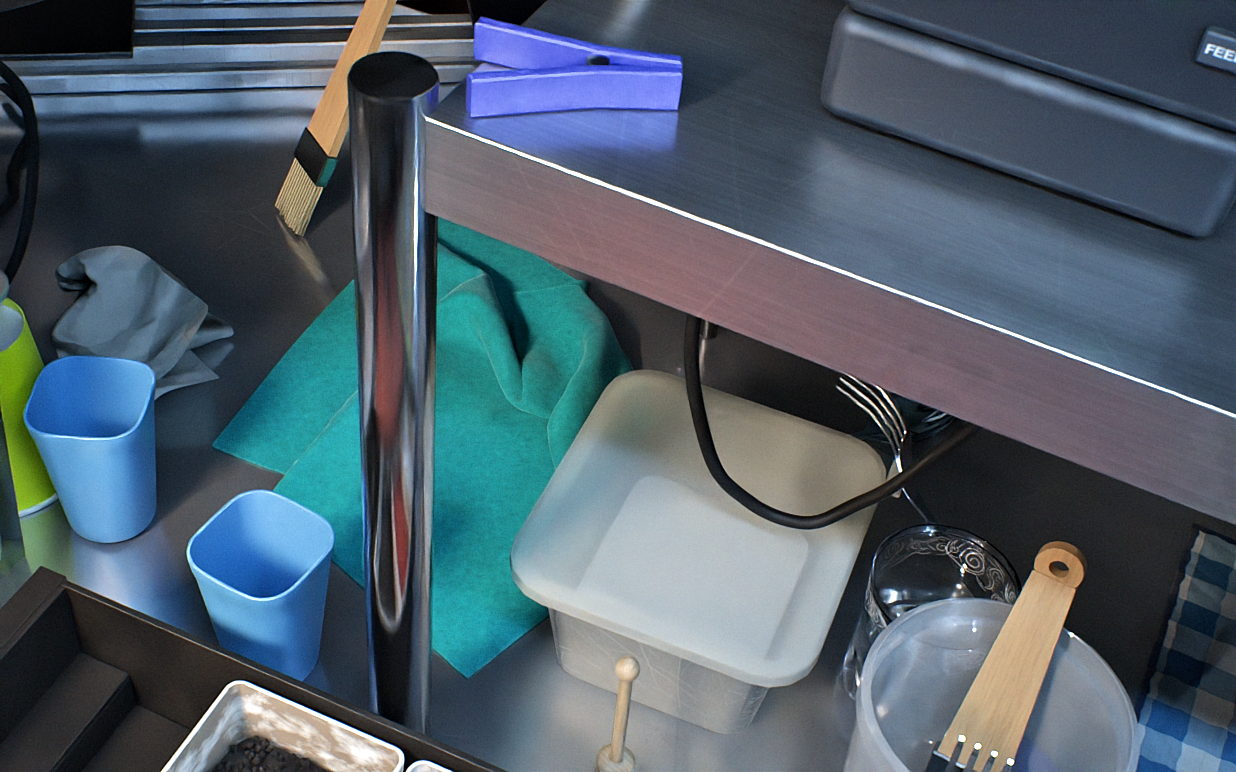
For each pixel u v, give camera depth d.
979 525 1.008
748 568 0.834
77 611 0.819
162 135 1.220
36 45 1.209
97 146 1.203
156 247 1.128
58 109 1.232
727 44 0.610
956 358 0.520
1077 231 0.545
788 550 0.845
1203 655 0.949
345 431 1.001
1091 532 1.012
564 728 0.875
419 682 0.793
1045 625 0.734
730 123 0.573
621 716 0.801
